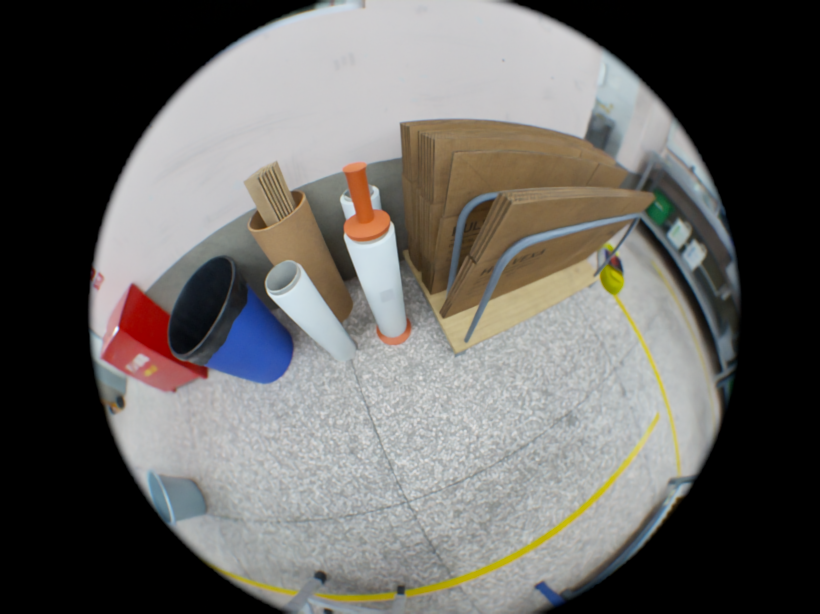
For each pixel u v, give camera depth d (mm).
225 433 600
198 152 246
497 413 664
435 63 310
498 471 566
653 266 1003
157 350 414
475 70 340
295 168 462
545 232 351
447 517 496
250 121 278
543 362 739
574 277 837
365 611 162
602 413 611
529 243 344
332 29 144
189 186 299
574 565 258
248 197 453
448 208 426
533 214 281
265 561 306
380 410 684
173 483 285
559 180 434
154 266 365
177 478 342
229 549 275
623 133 988
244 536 358
